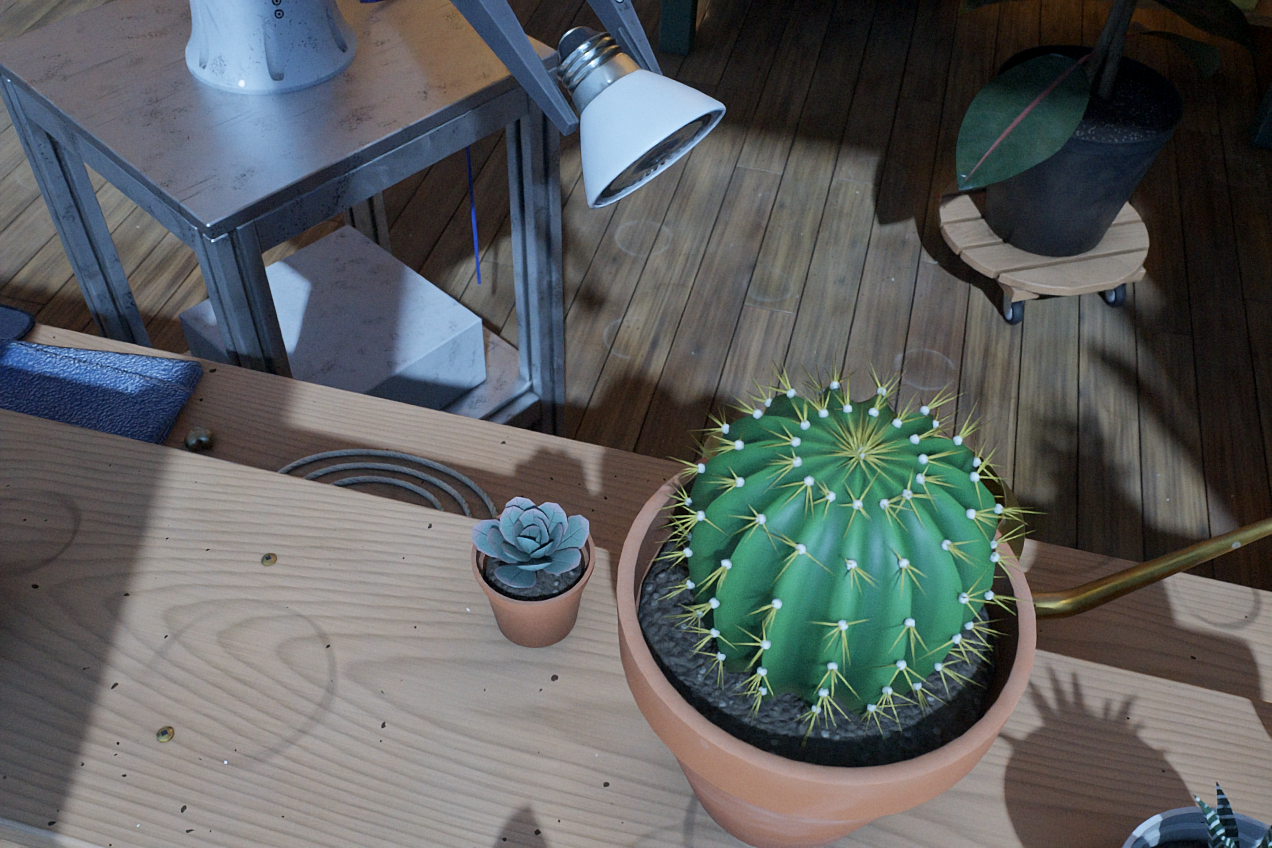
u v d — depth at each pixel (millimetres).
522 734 475
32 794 453
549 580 481
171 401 798
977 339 1750
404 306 1391
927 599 330
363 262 1444
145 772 460
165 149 1010
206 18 1048
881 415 347
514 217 1277
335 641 503
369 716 479
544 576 481
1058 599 673
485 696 487
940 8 2439
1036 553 746
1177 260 1891
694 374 1684
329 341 1347
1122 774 471
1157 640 704
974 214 1806
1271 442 1623
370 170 1043
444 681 491
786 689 372
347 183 1031
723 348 1722
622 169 420
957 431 1621
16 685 484
